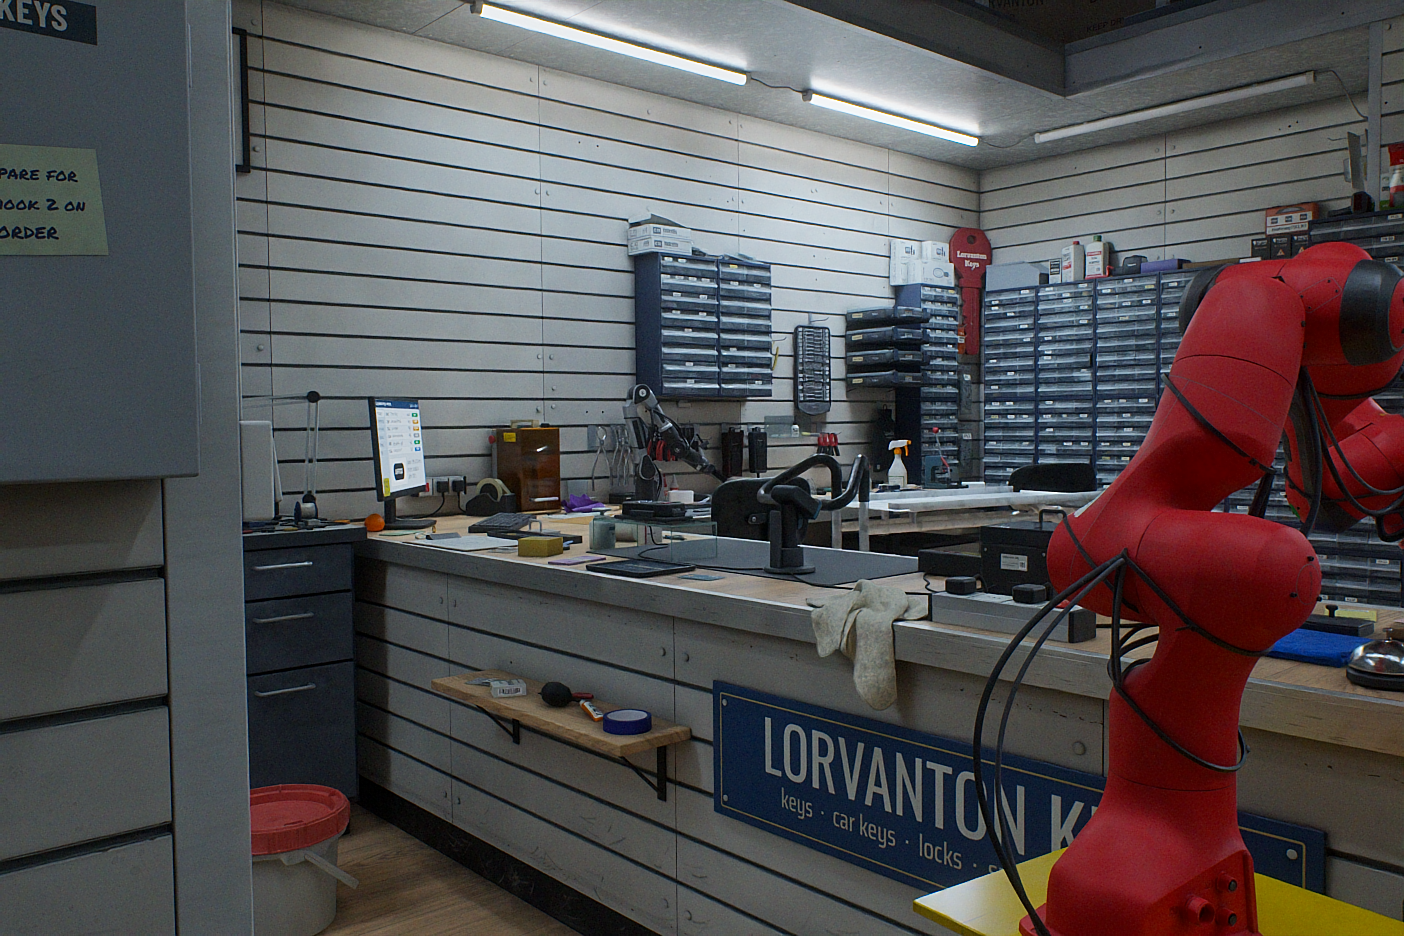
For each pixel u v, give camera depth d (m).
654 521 2.579
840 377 5.194
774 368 4.860
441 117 3.811
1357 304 1.062
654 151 4.429
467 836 2.847
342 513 3.615
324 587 2.978
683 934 2.199
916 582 2.163
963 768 1.675
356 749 3.069
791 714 1.942
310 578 2.952
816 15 3.584
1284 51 3.993
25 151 0.719
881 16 3.767
